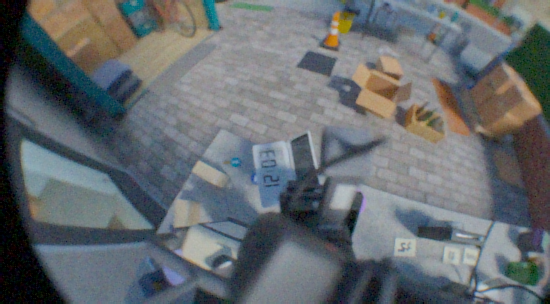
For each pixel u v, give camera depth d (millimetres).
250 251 73
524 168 1148
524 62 1429
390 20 3151
